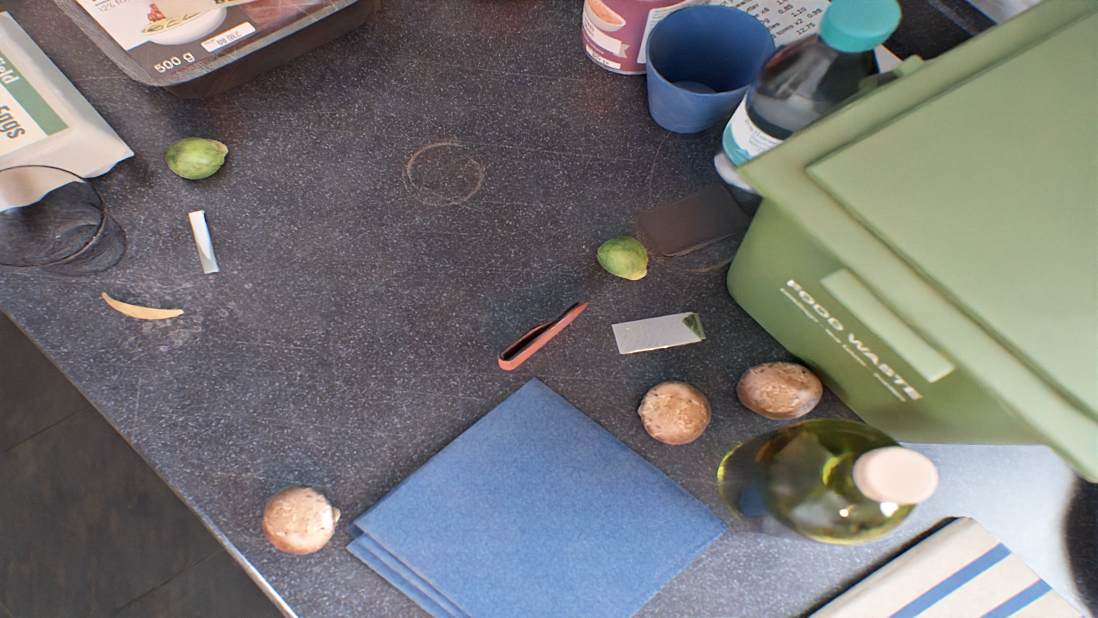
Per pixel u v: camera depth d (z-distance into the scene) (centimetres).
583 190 71.3
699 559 64.1
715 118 69.6
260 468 65.7
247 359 67.7
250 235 70.2
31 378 159.0
